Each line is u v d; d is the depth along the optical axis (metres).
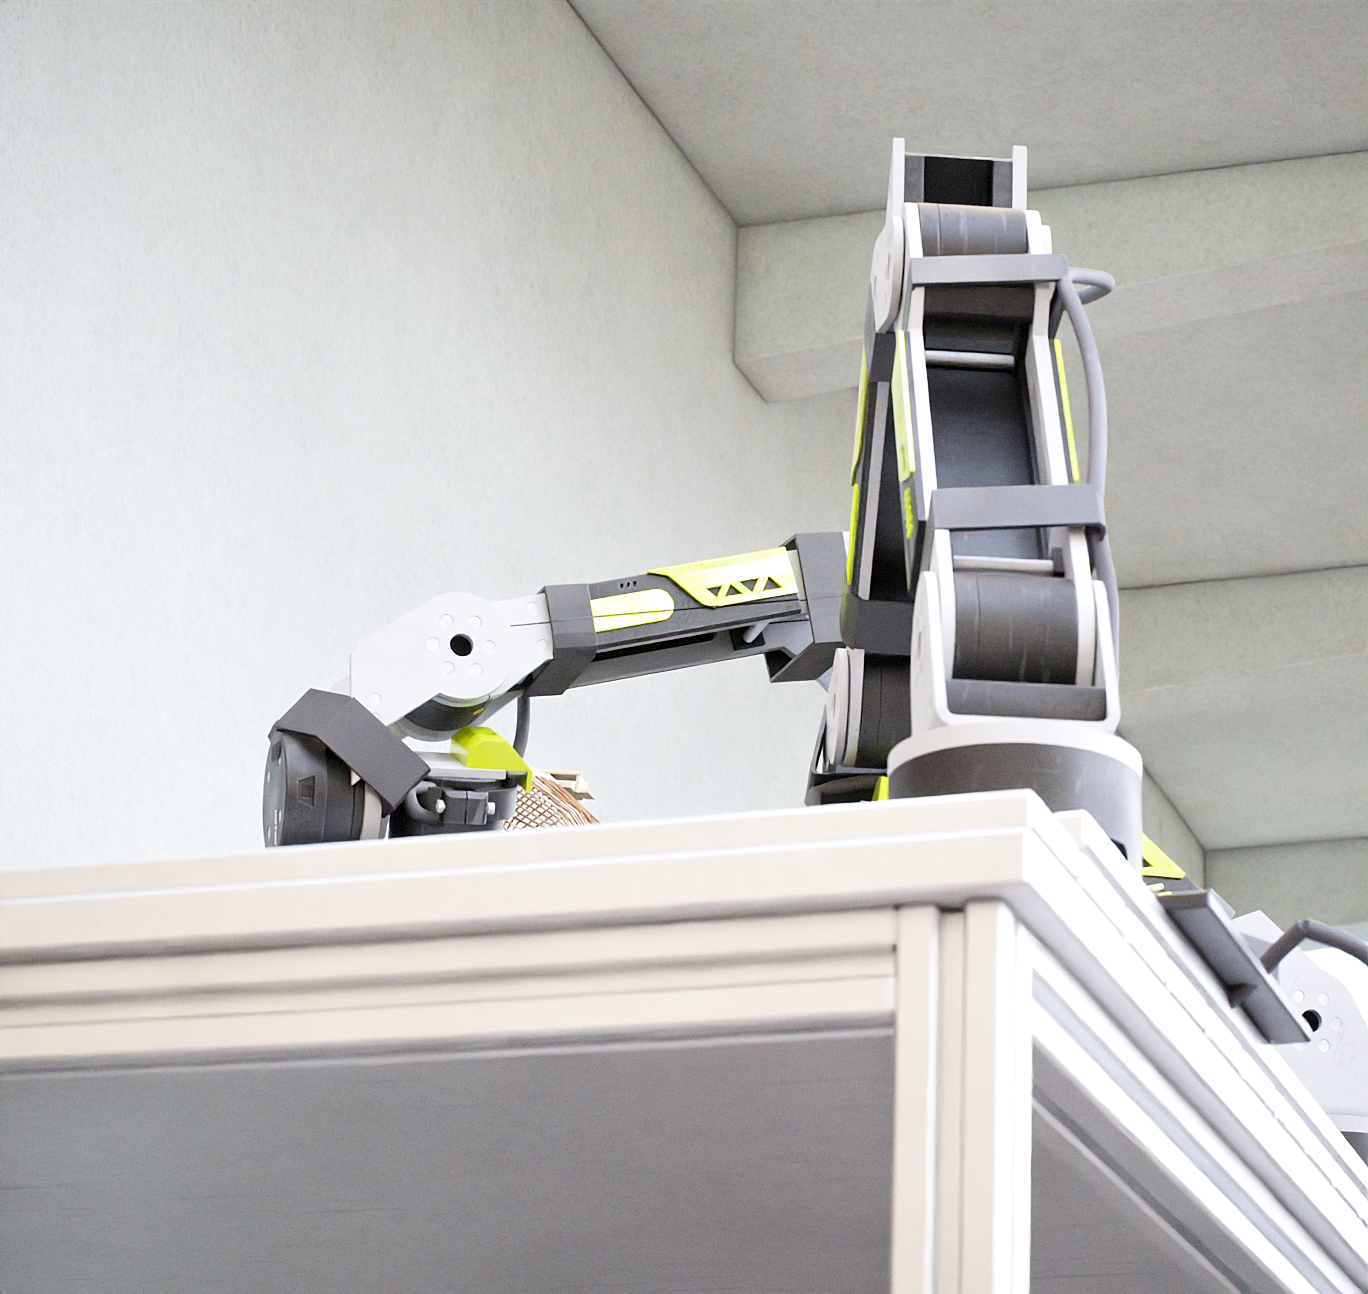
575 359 4.674
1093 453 1.544
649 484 4.883
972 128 5.018
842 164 5.125
